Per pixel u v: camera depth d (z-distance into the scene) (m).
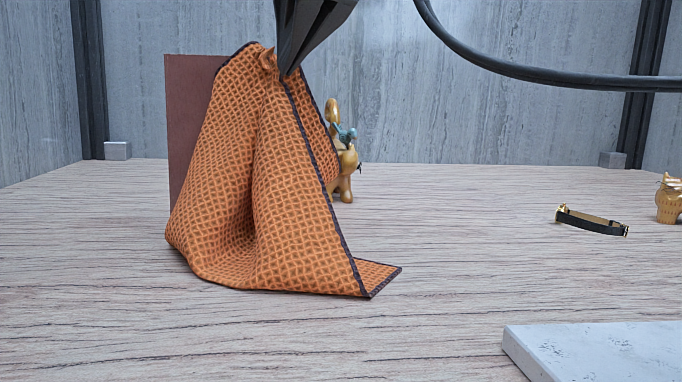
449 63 0.982
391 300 0.332
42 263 0.376
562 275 0.393
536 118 1.034
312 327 0.289
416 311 0.316
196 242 0.364
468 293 0.349
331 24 0.365
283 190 0.363
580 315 0.321
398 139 1.003
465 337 0.285
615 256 0.448
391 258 0.417
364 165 0.961
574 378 0.220
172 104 0.457
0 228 0.461
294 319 0.298
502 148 1.039
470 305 0.329
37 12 0.720
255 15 0.911
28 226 0.470
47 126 0.753
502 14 0.975
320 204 0.363
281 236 0.340
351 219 0.542
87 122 0.876
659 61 1.002
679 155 0.954
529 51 1.000
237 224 0.405
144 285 0.341
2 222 0.480
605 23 1.009
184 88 0.452
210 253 0.371
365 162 1.004
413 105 0.991
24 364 0.241
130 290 0.332
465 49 0.255
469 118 1.014
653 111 1.020
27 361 0.244
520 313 0.320
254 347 0.264
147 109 0.922
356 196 0.665
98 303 0.311
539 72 0.245
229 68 0.435
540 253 0.447
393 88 0.978
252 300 0.323
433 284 0.363
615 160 1.040
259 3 0.908
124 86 0.907
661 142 0.998
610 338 0.259
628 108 1.042
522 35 0.990
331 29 0.370
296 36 0.360
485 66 0.257
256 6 0.908
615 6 1.004
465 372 0.248
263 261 0.334
